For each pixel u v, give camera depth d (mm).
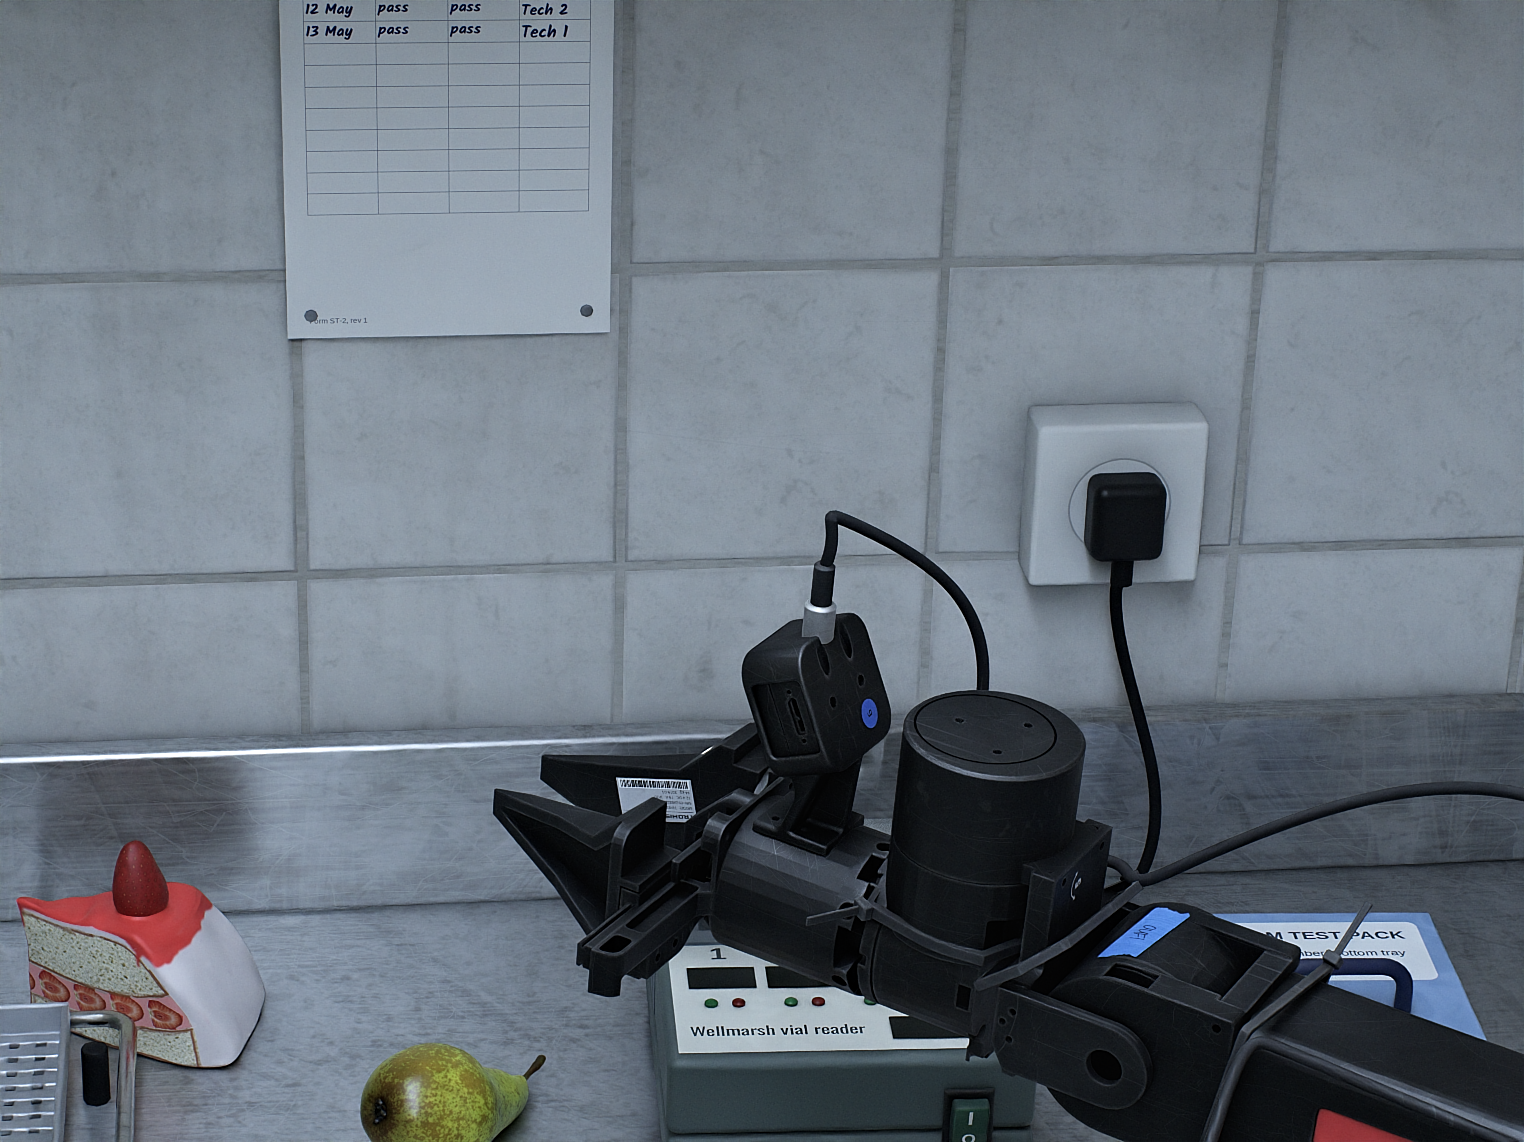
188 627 1771
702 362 1749
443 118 1678
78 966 1686
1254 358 1789
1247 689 1863
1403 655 1867
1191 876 1877
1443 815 1884
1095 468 1767
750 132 1705
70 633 1764
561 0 1662
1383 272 1778
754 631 1812
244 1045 1699
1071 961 1265
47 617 1759
